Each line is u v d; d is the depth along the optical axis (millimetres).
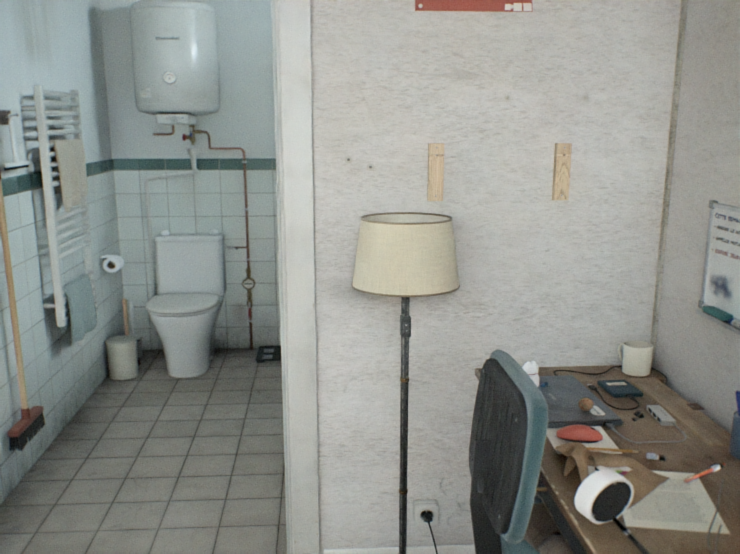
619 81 2089
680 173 2090
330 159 2087
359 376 2240
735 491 1488
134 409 3762
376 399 2260
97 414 3697
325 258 2150
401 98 2061
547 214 2163
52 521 2706
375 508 2344
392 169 2104
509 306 2220
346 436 2282
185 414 3698
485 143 2105
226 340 4763
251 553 2506
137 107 4099
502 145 2109
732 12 1818
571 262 2201
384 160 2097
